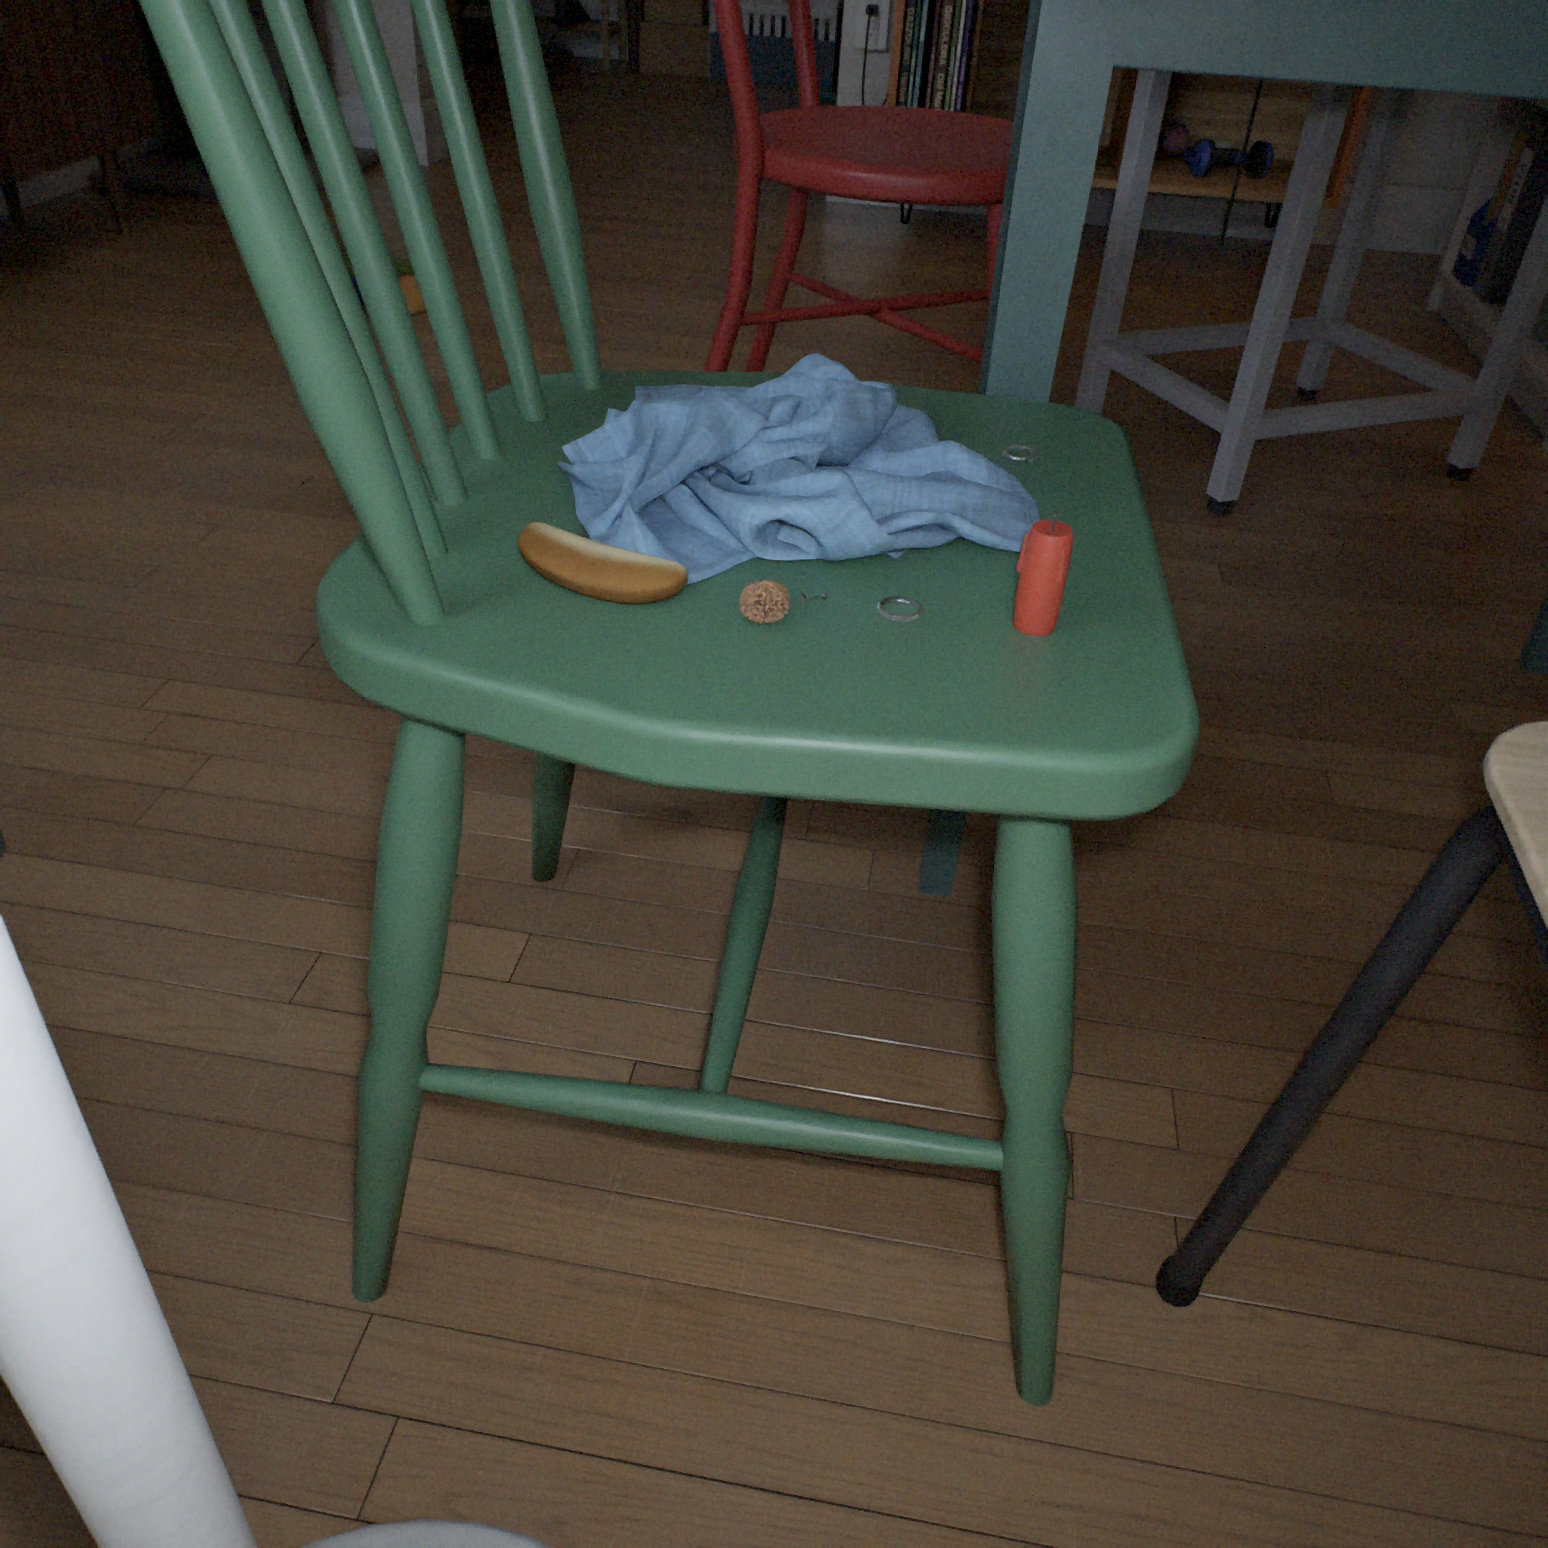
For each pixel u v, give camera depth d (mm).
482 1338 781
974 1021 1008
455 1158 884
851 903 1113
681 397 788
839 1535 700
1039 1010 616
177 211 2853
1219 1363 790
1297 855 1195
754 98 1403
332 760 1245
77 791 1188
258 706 1313
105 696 1315
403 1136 724
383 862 630
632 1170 883
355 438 503
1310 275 2855
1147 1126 933
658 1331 790
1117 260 1900
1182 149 2915
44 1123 236
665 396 795
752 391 742
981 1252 844
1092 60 738
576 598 589
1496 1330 816
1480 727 1387
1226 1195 742
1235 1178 732
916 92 2693
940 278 2700
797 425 671
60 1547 678
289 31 539
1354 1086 973
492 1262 822
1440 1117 952
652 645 558
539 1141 899
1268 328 1644
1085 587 620
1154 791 520
